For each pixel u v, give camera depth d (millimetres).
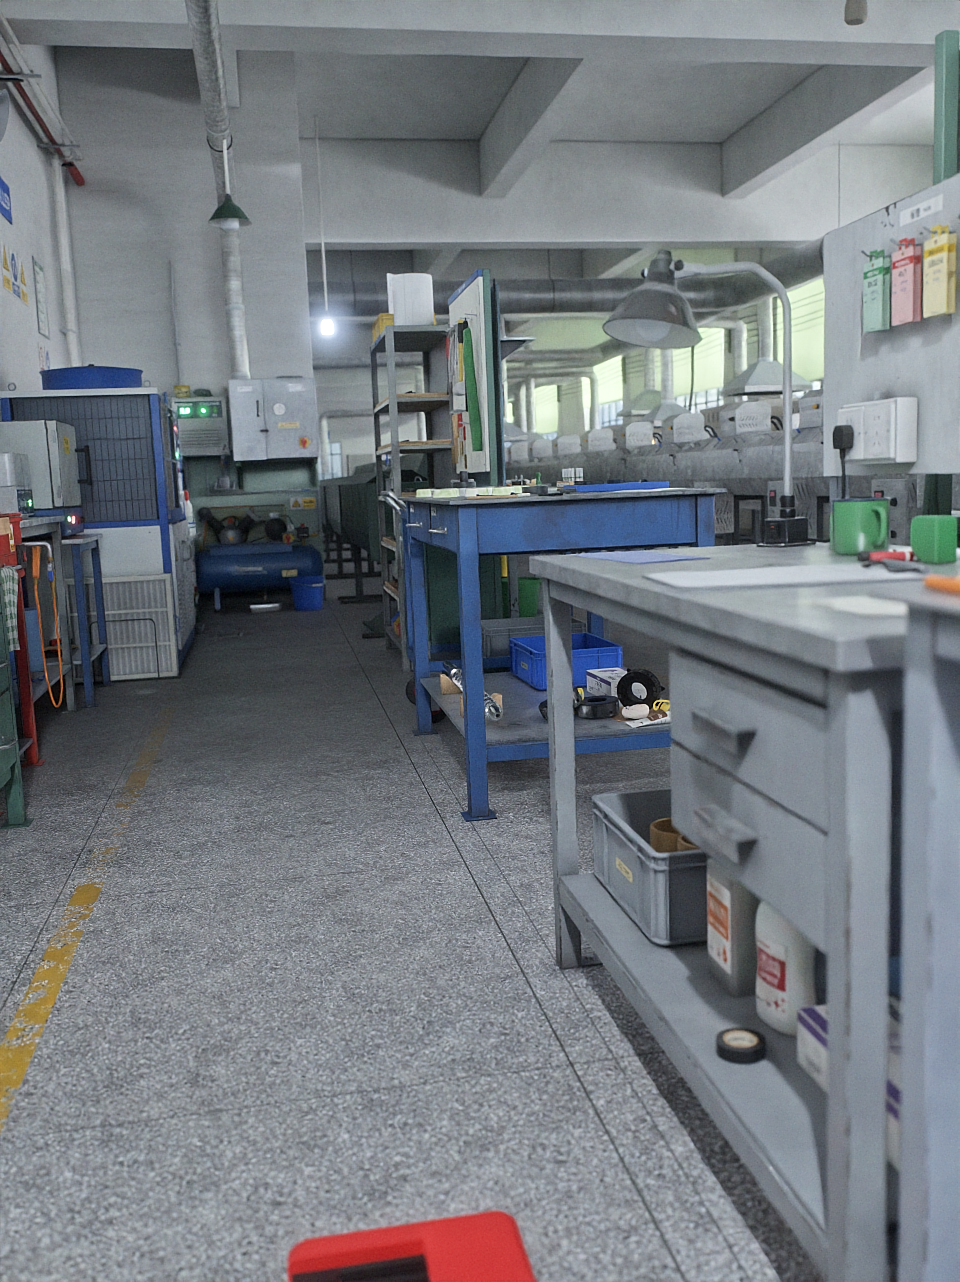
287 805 3318
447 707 3601
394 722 4407
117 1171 1559
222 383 8846
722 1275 1310
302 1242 1284
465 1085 1744
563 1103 1683
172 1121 1678
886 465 1925
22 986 2162
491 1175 1516
